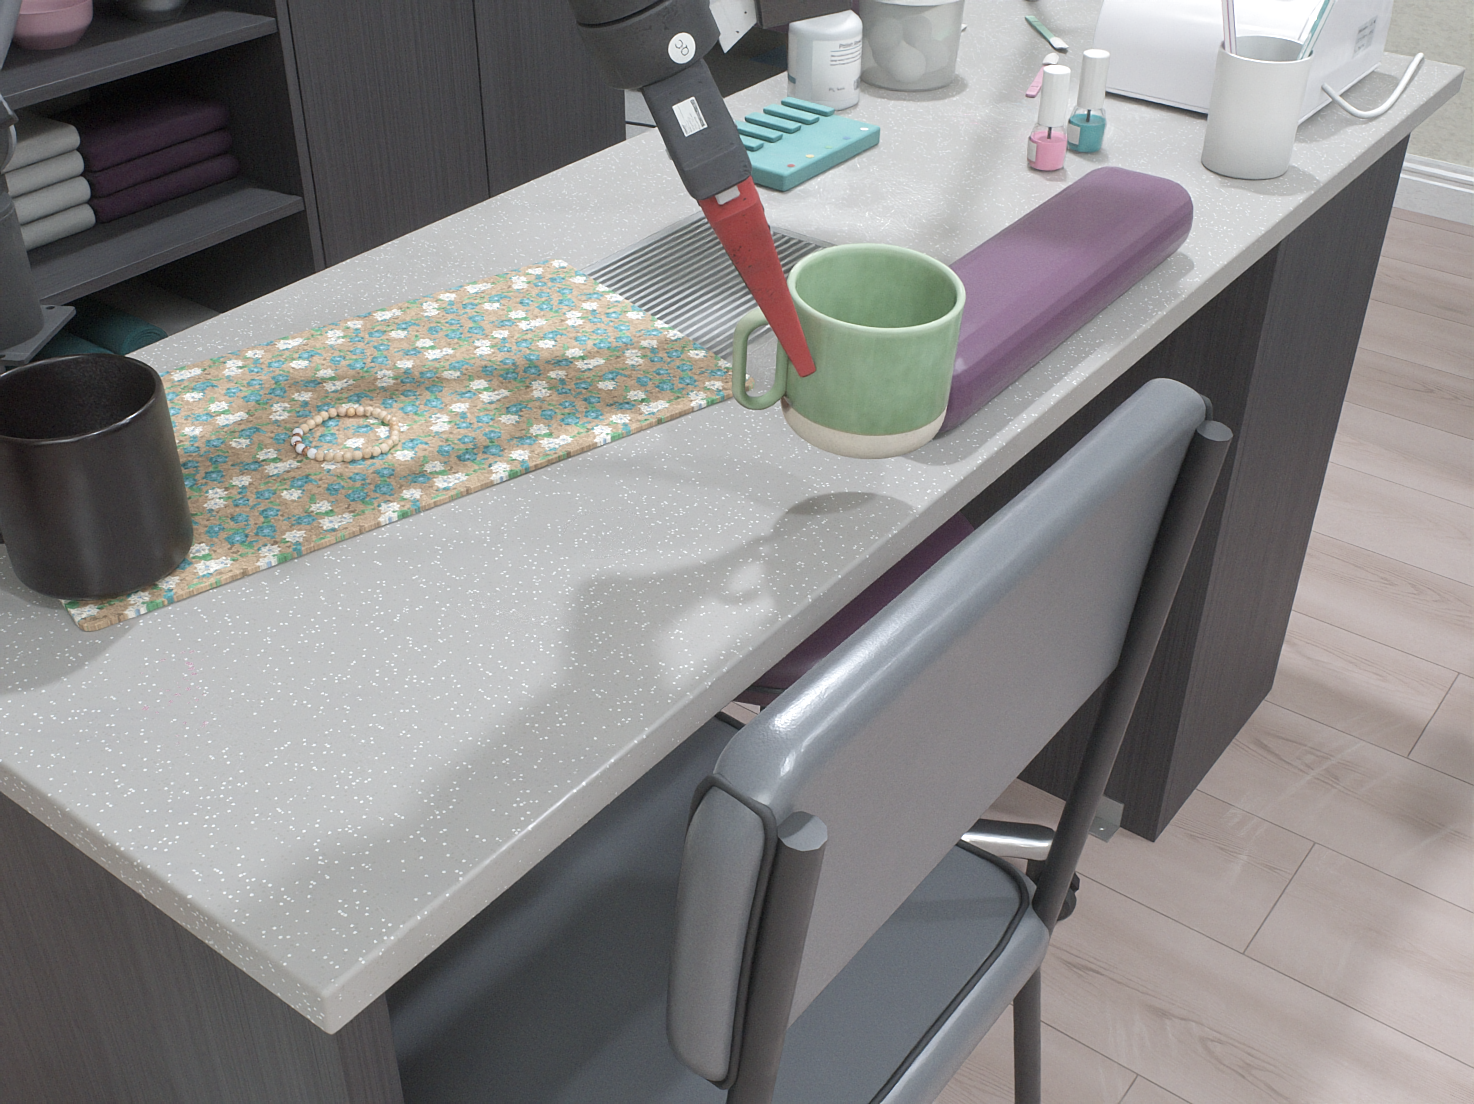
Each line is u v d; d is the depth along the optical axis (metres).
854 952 0.733
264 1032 0.715
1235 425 1.450
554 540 0.856
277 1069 0.726
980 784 0.786
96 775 0.703
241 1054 0.747
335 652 0.776
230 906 0.641
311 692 0.751
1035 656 0.769
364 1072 0.695
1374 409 2.526
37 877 0.816
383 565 0.836
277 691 0.751
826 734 0.587
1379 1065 1.499
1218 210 1.233
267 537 0.851
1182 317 1.119
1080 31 1.611
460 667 0.767
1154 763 1.686
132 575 0.795
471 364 1.012
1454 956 1.608
